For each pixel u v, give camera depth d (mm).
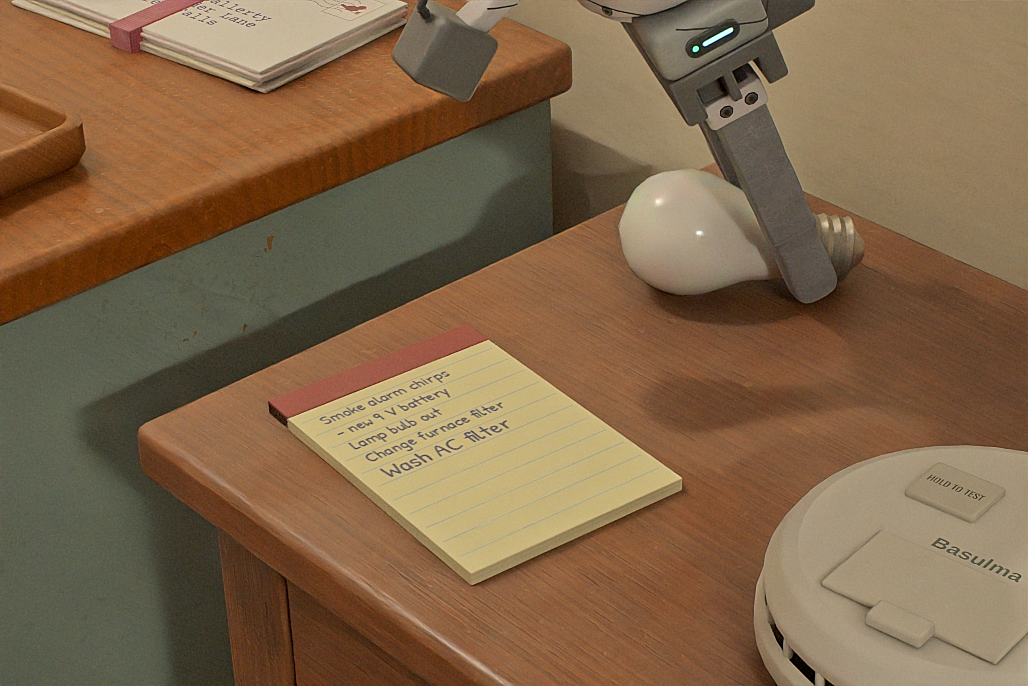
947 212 921
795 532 679
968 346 832
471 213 1035
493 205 1042
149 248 898
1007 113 878
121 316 921
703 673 680
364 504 759
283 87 985
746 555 729
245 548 773
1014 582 655
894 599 647
